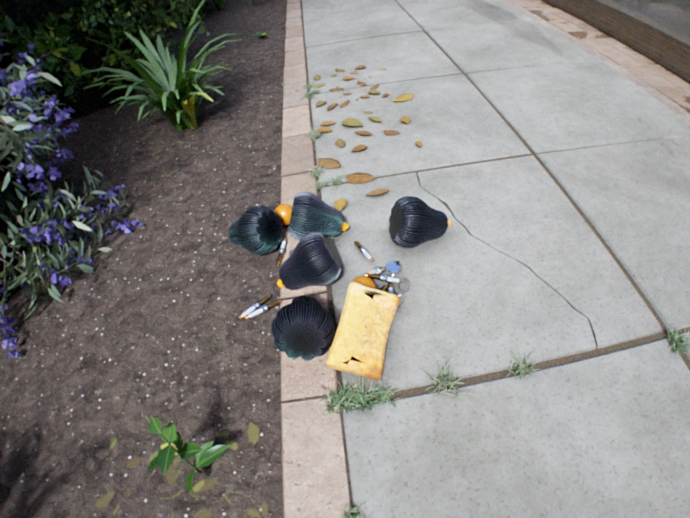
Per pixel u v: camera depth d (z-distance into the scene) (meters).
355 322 0.664
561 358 0.655
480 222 0.899
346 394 0.627
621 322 0.681
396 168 1.078
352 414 0.627
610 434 0.551
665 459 0.511
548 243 0.834
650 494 0.483
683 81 1.333
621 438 0.544
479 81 1.417
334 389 0.660
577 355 0.655
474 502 0.517
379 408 0.629
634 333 0.662
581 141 1.093
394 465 0.566
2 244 0.808
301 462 0.581
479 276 0.792
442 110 1.283
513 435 0.574
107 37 1.447
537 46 1.635
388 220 0.935
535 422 0.582
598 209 0.888
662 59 1.416
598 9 1.719
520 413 0.595
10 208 0.828
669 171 0.961
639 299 0.709
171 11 1.607
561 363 0.649
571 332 0.681
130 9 1.570
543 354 0.659
